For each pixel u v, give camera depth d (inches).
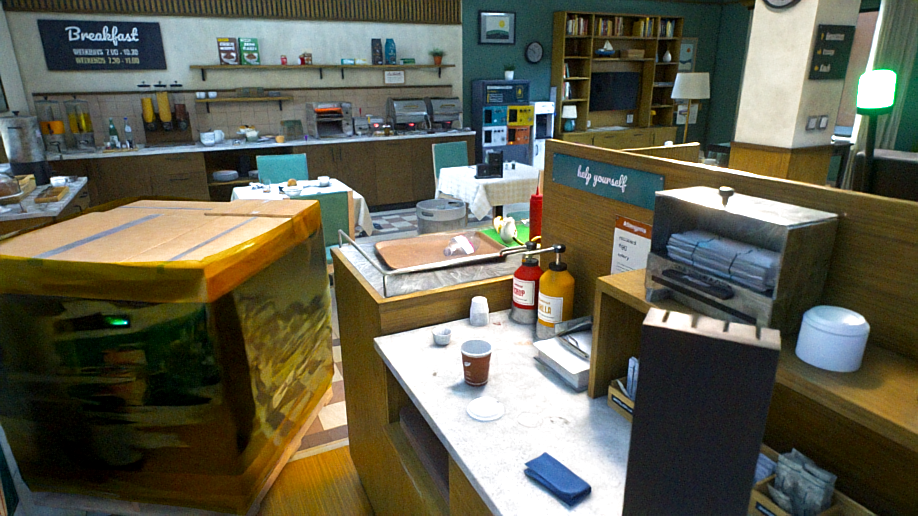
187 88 233.10
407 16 263.83
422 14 266.64
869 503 35.96
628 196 51.84
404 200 262.62
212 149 219.47
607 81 321.48
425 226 170.23
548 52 303.80
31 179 149.87
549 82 309.56
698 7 340.70
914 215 31.32
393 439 61.01
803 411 39.19
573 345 53.02
